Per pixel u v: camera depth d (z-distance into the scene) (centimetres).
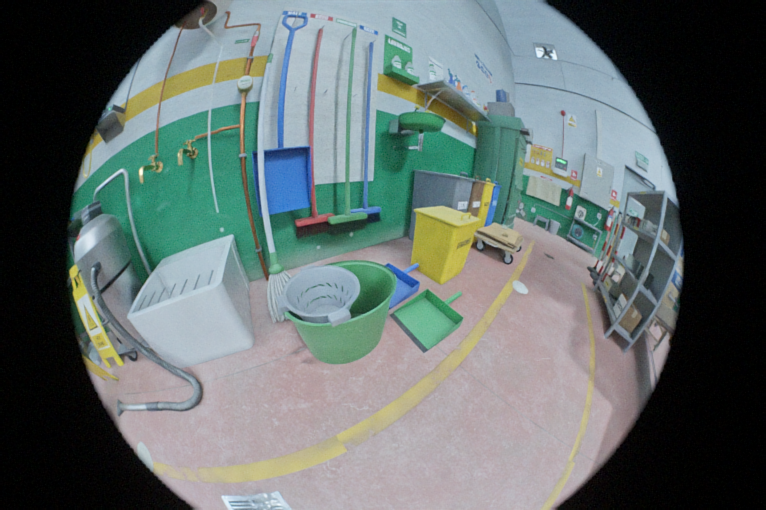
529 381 39.8
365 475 21.5
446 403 40.9
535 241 179.1
